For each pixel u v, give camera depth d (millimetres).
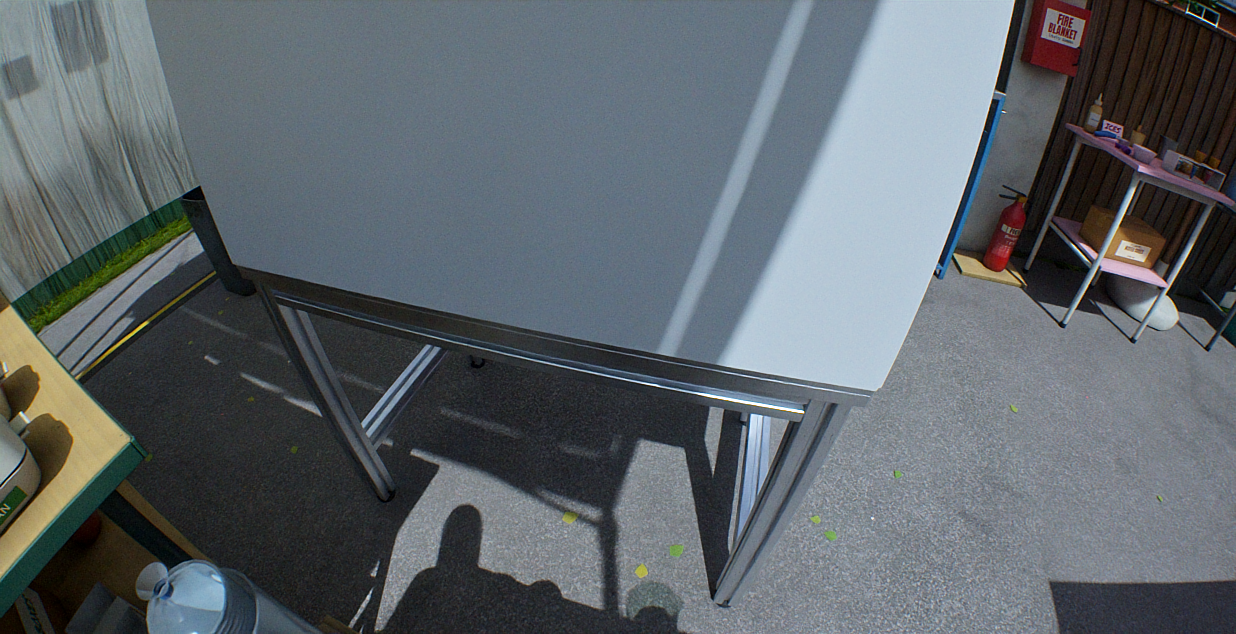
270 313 720
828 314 398
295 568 897
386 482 1057
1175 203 1566
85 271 1958
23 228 1542
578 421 1314
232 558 887
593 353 518
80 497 246
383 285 551
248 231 584
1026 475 1045
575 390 1412
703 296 427
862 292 376
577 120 366
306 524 998
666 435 1270
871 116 296
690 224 390
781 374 452
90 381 1323
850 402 454
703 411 1338
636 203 394
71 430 292
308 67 401
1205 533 720
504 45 344
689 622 850
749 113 324
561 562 970
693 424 1299
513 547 997
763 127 327
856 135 308
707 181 364
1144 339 1480
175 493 1006
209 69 436
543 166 398
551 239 440
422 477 1145
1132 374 1312
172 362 1452
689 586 918
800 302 400
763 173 347
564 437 1267
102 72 1796
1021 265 2018
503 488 1129
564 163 391
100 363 1405
